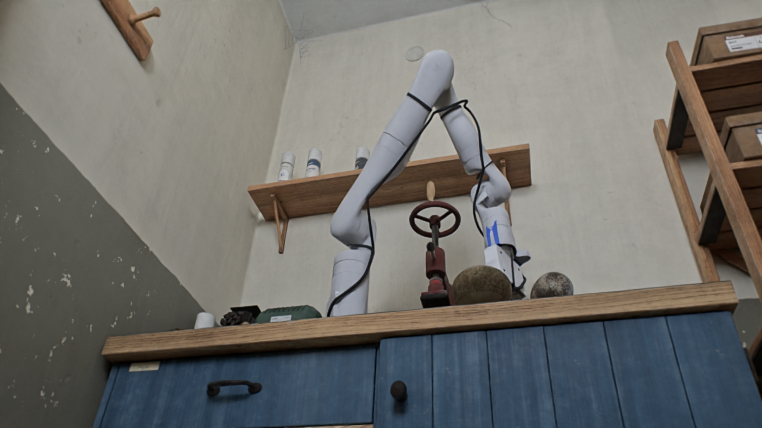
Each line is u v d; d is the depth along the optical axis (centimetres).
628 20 217.1
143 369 120.8
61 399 111.8
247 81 211.9
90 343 120.8
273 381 110.9
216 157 182.9
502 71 219.8
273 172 221.5
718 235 149.4
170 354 119.6
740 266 149.4
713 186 136.3
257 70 222.0
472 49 232.0
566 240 169.8
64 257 116.2
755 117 135.1
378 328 107.4
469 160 139.6
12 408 100.9
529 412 92.7
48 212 113.3
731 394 86.2
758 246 118.2
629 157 180.8
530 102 206.4
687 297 95.0
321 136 226.2
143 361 122.1
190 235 163.2
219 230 179.8
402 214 192.4
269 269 194.1
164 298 147.9
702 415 85.6
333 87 242.0
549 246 170.2
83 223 122.4
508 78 216.7
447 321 104.4
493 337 101.7
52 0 120.6
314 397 106.6
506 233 129.7
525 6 238.7
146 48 148.6
